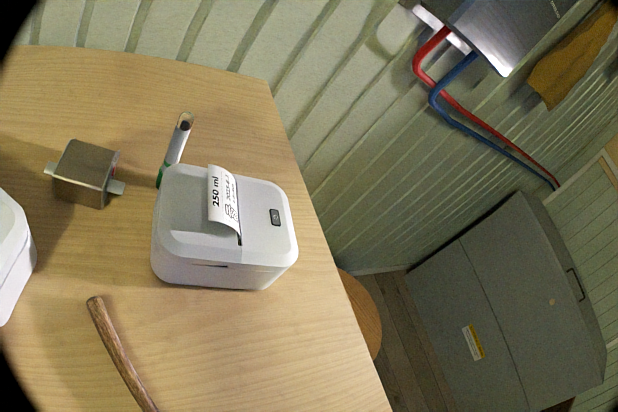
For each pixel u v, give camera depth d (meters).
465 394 1.390
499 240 1.376
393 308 1.623
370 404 0.252
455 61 0.582
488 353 1.338
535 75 0.584
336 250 1.242
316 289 0.303
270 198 0.267
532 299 1.203
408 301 1.719
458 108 0.666
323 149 0.705
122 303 0.191
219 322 0.230
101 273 0.193
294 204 0.356
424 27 0.491
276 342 0.247
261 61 0.463
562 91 0.639
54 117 0.227
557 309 1.093
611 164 1.168
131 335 0.182
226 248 0.215
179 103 0.345
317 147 0.703
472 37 0.405
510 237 1.331
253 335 0.239
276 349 0.243
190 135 0.327
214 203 0.212
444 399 1.406
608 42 0.616
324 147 0.700
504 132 0.899
